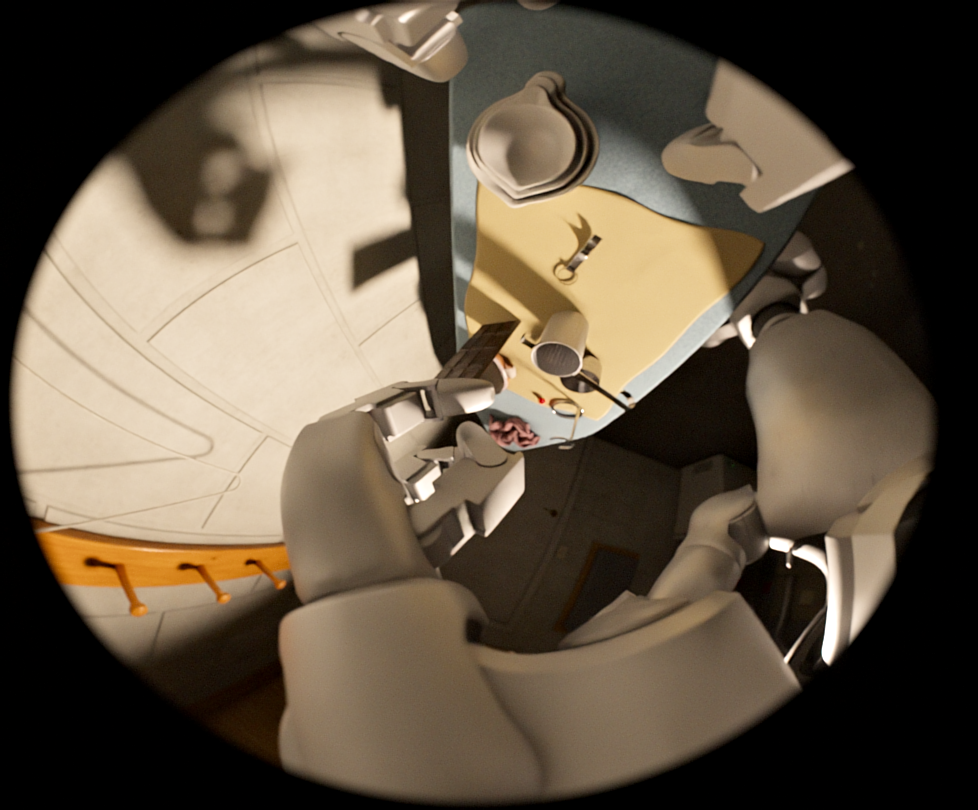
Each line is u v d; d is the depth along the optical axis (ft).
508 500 0.297
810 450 0.248
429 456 0.479
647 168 0.313
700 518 0.499
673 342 0.756
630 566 4.074
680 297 0.599
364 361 1.259
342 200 0.582
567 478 5.865
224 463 0.624
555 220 0.592
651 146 0.247
